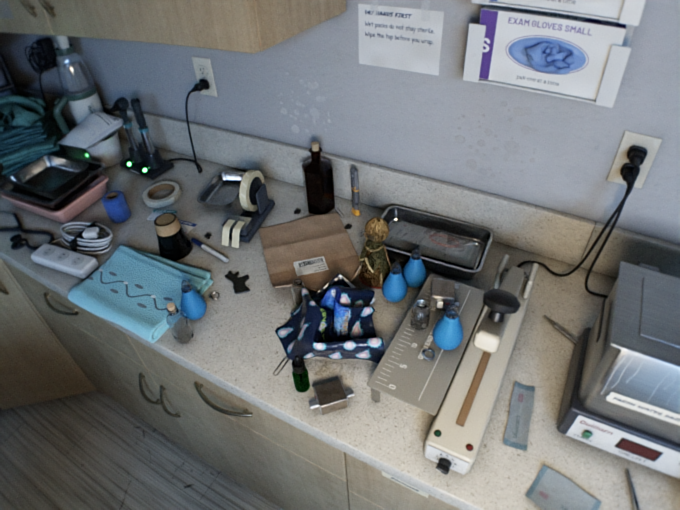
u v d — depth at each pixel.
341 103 1.101
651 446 0.629
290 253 1.098
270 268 1.062
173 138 1.482
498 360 0.778
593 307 0.935
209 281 1.034
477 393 0.732
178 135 1.459
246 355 0.884
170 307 0.850
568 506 0.643
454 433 0.682
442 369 0.770
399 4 0.882
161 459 1.642
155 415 1.488
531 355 0.854
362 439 0.746
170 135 1.480
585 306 0.938
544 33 0.722
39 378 1.673
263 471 1.224
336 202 1.257
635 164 0.787
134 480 1.581
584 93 0.748
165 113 1.454
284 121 1.226
